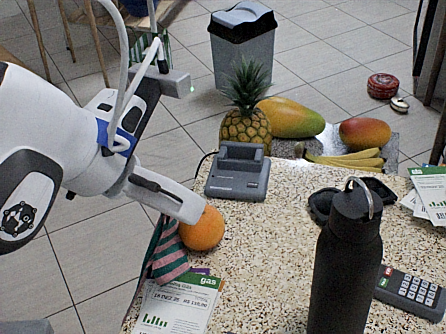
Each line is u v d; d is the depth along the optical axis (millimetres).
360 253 518
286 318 705
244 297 734
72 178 531
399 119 2727
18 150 463
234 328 696
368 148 1142
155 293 739
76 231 2200
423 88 2852
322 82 3053
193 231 760
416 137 2600
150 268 777
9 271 2047
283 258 786
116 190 609
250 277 761
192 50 3447
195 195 592
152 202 566
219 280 751
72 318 1864
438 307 679
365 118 1154
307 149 1105
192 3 4069
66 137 495
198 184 927
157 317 708
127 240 2147
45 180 479
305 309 714
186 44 3520
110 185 564
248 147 925
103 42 3602
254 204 880
